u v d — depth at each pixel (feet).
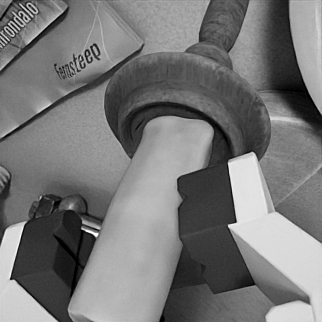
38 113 1.095
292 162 0.853
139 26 0.839
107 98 0.367
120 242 0.266
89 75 0.871
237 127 0.331
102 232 0.278
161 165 0.305
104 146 1.116
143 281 0.255
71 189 1.292
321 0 0.550
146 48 0.872
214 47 0.400
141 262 0.260
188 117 0.342
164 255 0.270
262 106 0.332
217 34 0.431
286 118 0.795
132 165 0.316
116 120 0.374
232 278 0.265
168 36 0.839
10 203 1.455
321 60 0.610
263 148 0.360
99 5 0.800
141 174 0.302
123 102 0.350
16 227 0.303
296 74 0.821
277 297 0.236
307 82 0.639
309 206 1.071
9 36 0.898
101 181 1.224
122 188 0.301
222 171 0.266
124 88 0.348
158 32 0.838
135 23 0.837
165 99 0.321
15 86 1.020
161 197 0.290
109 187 1.233
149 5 0.801
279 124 0.804
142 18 0.825
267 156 0.862
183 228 0.245
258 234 0.220
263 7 0.743
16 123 1.102
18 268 0.271
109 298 0.243
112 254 0.262
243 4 0.476
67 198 1.234
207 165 0.338
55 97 0.997
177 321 2.198
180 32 0.826
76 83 0.903
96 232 1.231
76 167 1.210
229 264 0.256
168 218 0.284
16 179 1.338
